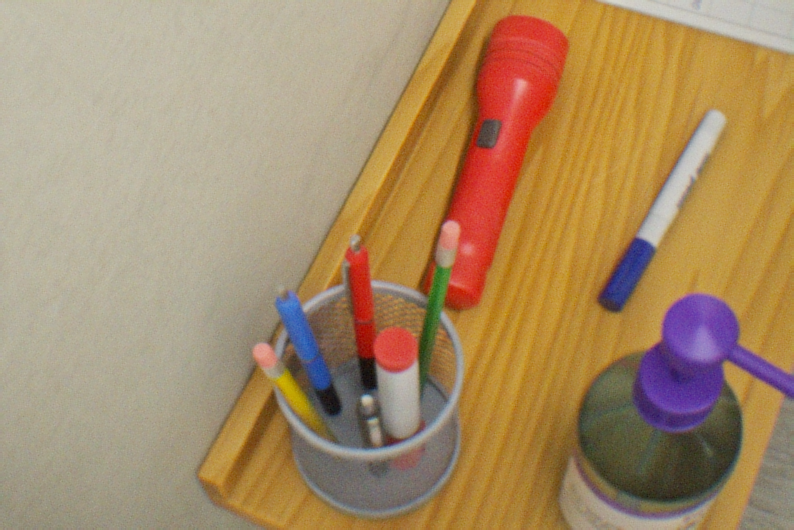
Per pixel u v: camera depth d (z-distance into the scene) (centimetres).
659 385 47.9
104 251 44.6
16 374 41.3
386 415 56.9
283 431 64.8
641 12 78.0
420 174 73.0
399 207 71.9
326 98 61.4
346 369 65.8
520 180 72.1
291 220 62.3
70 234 41.9
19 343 40.9
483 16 79.1
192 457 60.1
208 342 57.1
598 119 73.9
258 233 58.6
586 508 54.7
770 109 72.9
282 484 63.1
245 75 51.4
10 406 41.6
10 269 39.0
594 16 78.2
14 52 35.6
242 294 59.2
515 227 70.4
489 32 78.4
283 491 62.8
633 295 67.1
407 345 52.4
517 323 67.0
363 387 65.5
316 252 67.9
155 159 46.1
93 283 44.6
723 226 68.9
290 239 63.1
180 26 44.7
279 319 65.7
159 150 46.2
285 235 62.2
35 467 44.7
